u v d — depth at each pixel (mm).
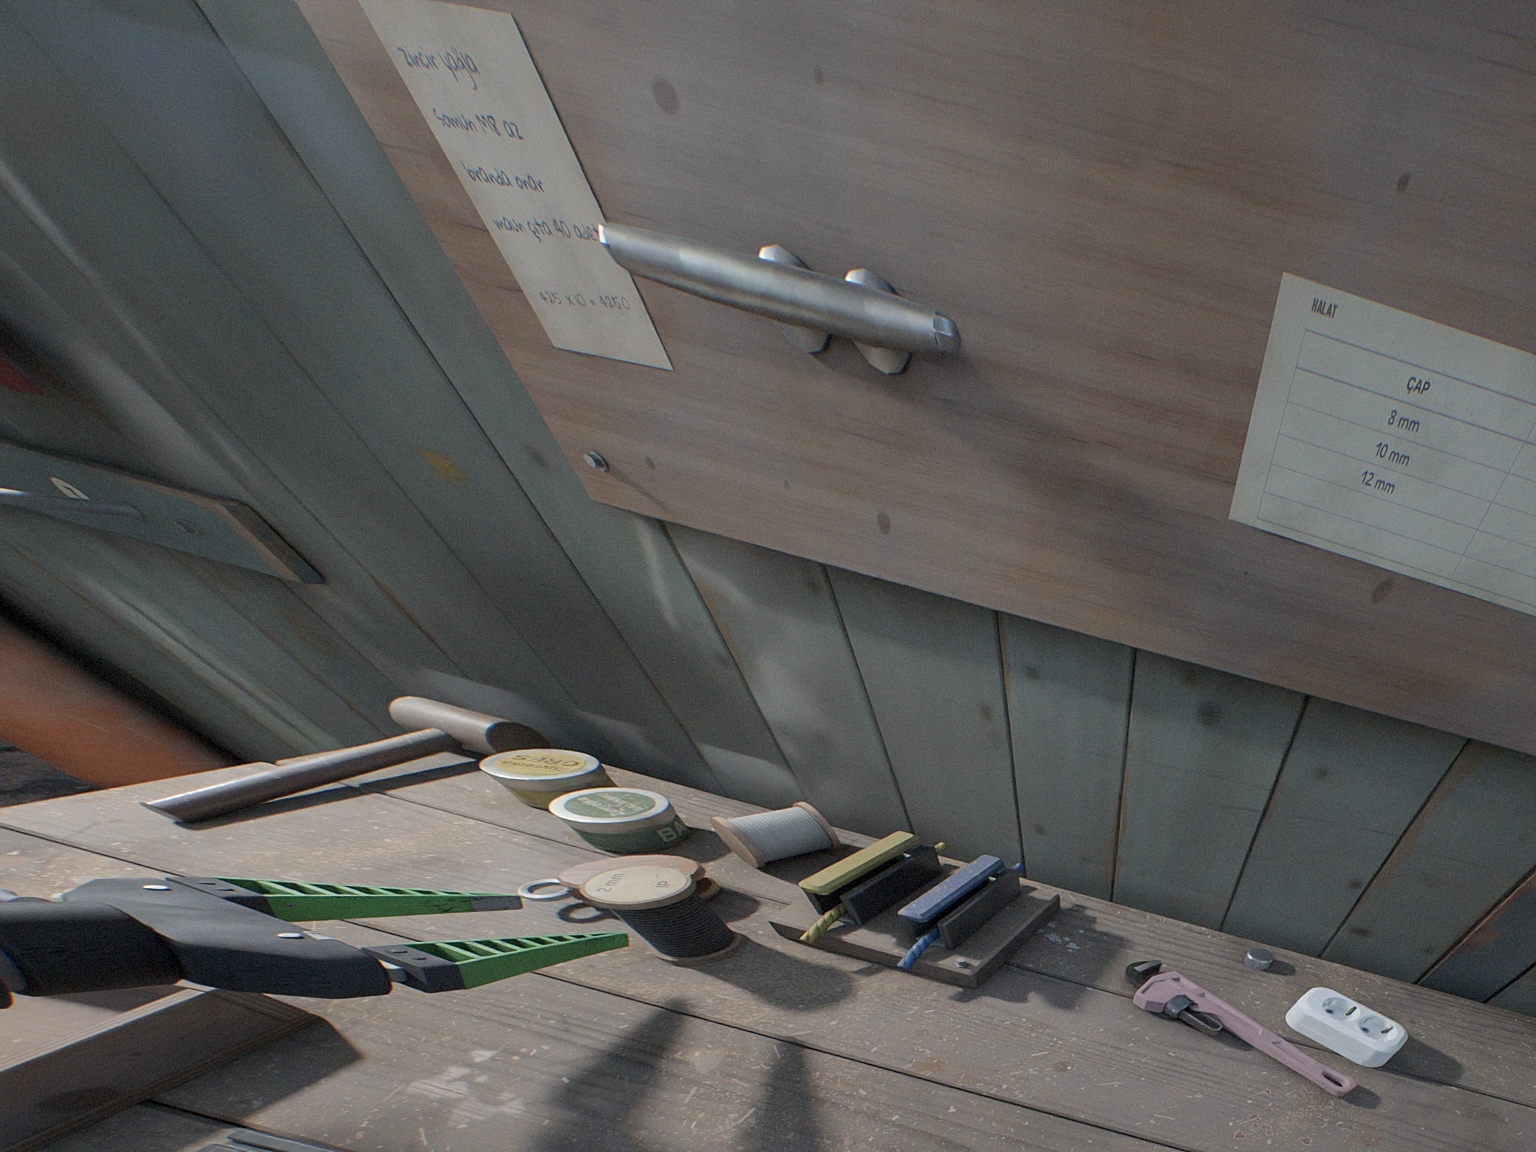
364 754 516
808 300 267
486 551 477
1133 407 299
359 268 337
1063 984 514
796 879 548
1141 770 511
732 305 279
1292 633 373
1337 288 251
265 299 362
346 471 447
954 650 456
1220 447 304
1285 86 214
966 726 515
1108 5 209
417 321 353
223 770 502
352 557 516
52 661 703
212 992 312
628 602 488
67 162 328
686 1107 361
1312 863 557
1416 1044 550
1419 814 485
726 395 335
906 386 313
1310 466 302
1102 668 439
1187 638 391
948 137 241
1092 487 332
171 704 797
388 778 539
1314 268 248
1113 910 615
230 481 479
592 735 646
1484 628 346
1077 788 546
